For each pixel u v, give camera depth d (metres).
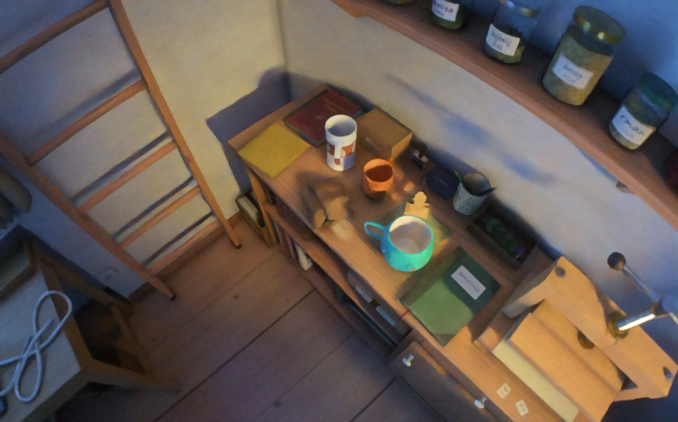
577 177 0.675
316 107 1.093
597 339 0.542
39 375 0.727
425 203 0.887
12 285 0.848
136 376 1.081
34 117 0.756
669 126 0.451
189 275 1.687
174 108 1.110
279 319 1.588
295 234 1.308
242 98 1.306
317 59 1.154
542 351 0.622
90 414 1.320
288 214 1.249
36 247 0.948
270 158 1.014
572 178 0.688
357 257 0.871
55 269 1.051
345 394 1.422
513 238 0.894
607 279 0.754
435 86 0.843
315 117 1.070
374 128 0.962
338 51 1.041
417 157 0.982
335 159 0.896
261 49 1.204
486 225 0.898
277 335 1.549
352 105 1.097
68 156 0.914
